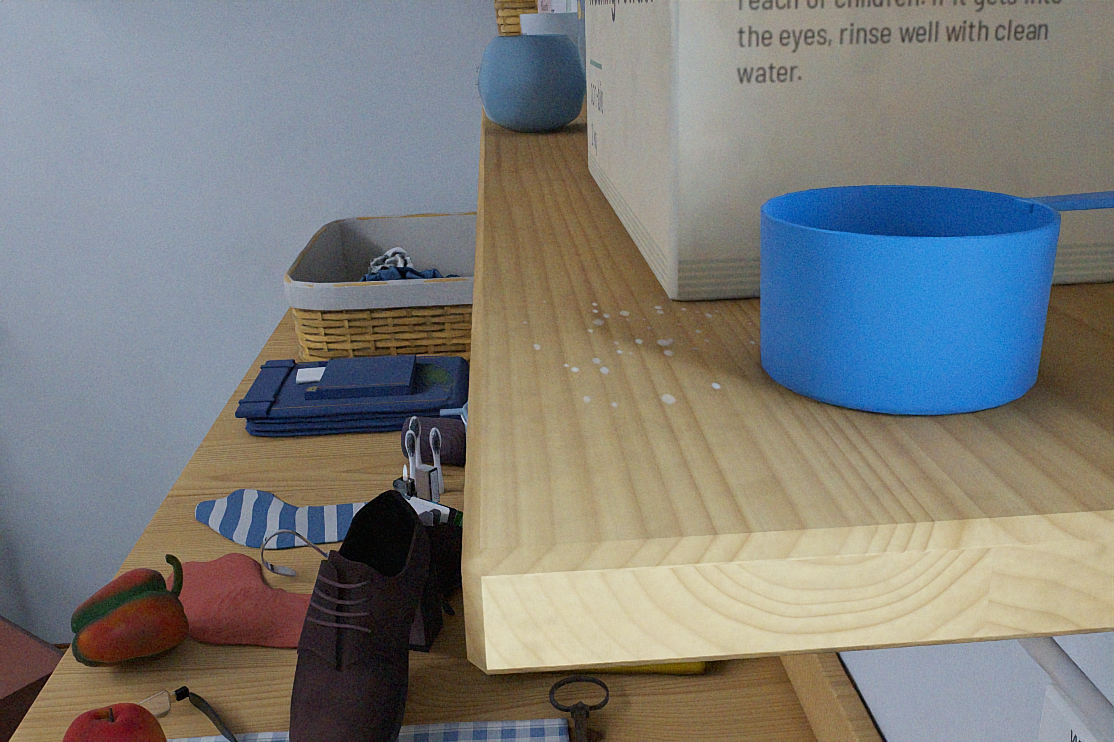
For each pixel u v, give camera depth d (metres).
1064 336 0.244
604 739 0.773
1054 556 0.160
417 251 2.077
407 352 1.603
